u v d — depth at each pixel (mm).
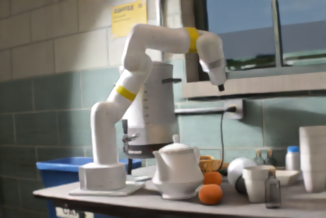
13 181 2834
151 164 2203
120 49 2288
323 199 1158
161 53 2121
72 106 2495
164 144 1737
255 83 1852
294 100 1791
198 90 2006
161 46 1455
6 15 2826
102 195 1421
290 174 1450
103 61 2355
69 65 2498
